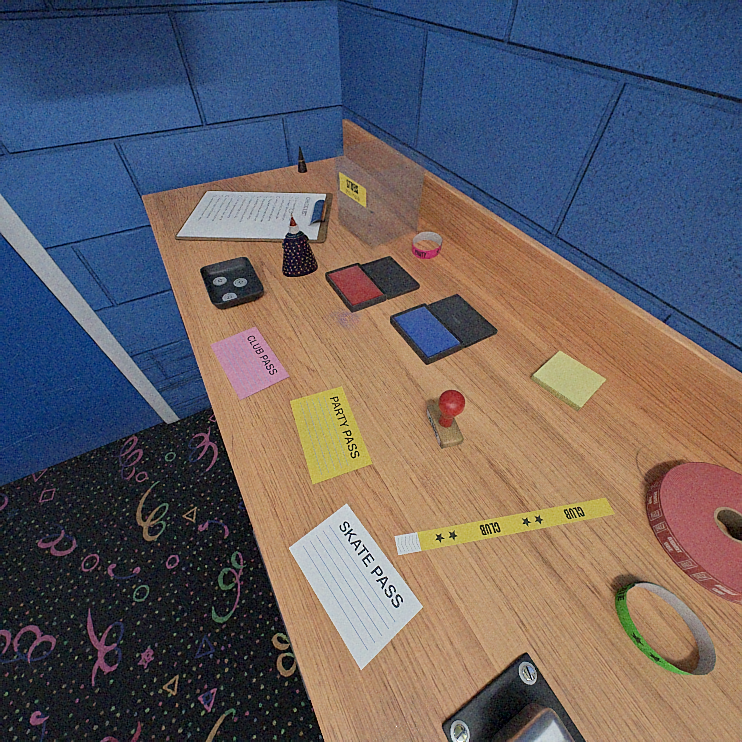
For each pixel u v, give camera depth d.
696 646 0.327
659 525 0.381
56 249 0.887
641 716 0.297
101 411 1.306
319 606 0.342
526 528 0.390
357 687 0.305
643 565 0.369
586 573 0.363
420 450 0.447
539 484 0.422
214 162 0.927
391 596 0.346
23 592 1.112
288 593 0.348
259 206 0.828
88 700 0.959
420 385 0.512
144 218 0.936
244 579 1.145
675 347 0.456
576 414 0.485
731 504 0.384
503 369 0.533
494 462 0.438
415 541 0.378
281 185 0.910
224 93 0.840
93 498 1.299
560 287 0.571
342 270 0.660
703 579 0.351
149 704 0.956
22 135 0.727
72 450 1.363
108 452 1.414
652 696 0.305
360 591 0.348
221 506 1.289
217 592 1.121
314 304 0.620
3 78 0.665
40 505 1.280
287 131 0.961
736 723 0.295
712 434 0.457
